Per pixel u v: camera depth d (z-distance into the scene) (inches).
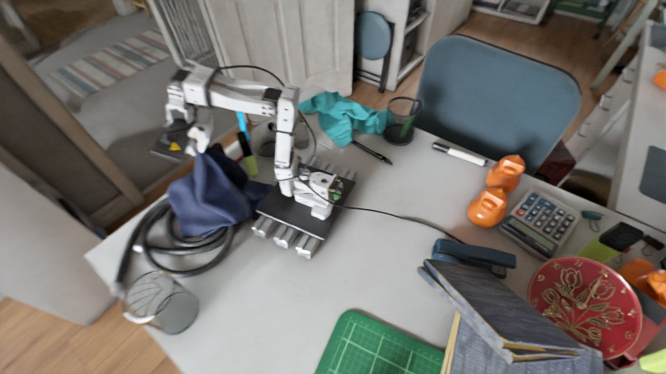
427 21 83.58
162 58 101.17
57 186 48.92
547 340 14.19
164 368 43.76
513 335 13.78
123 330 47.21
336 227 24.75
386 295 21.16
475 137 33.17
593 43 99.92
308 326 20.02
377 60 81.71
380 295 21.17
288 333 19.78
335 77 77.64
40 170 45.97
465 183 27.25
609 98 51.63
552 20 111.45
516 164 24.02
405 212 25.47
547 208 24.71
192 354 19.15
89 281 44.23
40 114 42.78
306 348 19.19
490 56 27.11
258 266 22.80
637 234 18.68
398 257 22.93
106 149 73.76
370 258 22.95
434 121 36.14
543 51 97.36
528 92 26.45
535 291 18.53
